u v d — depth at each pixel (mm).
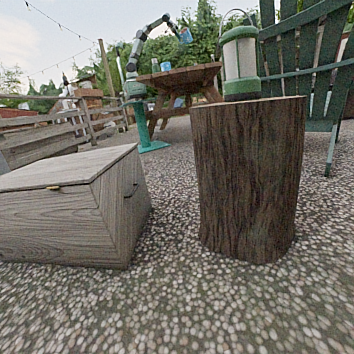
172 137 2522
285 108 306
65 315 381
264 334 294
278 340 283
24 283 485
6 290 472
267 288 372
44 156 2065
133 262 520
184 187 957
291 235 463
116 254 464
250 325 311
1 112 8107
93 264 501
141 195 692
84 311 385
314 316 305
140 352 299
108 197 451
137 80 1415
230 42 368
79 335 338
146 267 495
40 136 2019
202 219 547
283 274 395
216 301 368
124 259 490
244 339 292
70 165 535
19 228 486
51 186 397
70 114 2595
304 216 569
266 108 307
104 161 496
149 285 436
